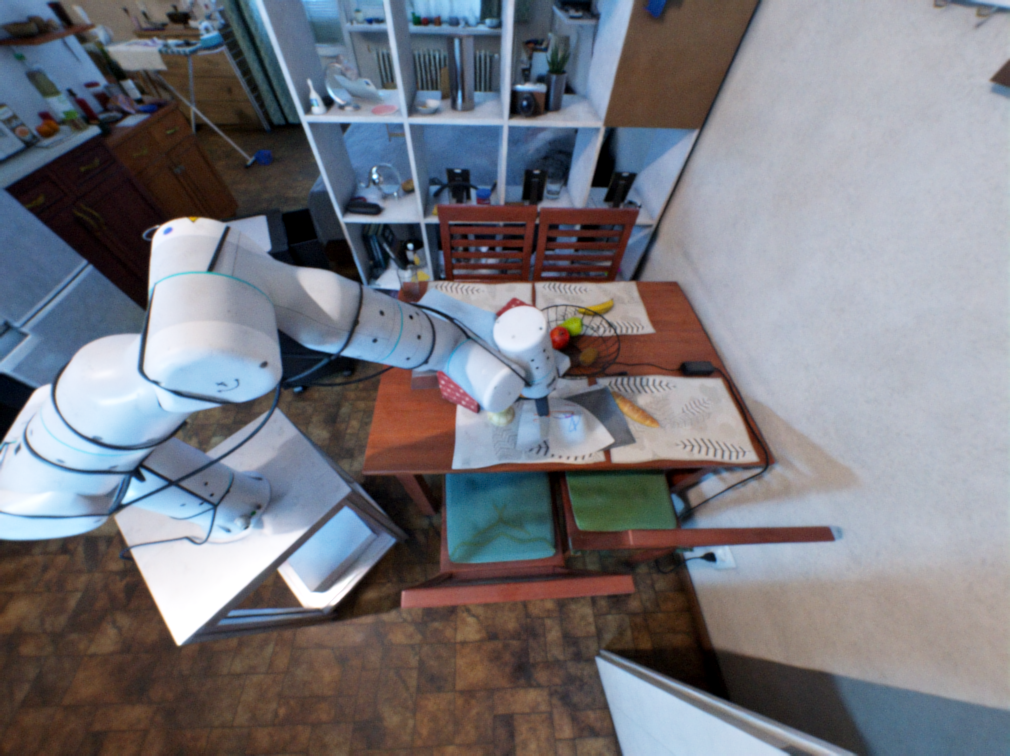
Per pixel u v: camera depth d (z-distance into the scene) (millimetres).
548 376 638
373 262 1810
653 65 1044
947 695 578
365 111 1168
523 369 593
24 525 391
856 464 724
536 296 1240
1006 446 511
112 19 3477
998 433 519
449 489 1081
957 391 565
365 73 3930
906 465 636
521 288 1264
